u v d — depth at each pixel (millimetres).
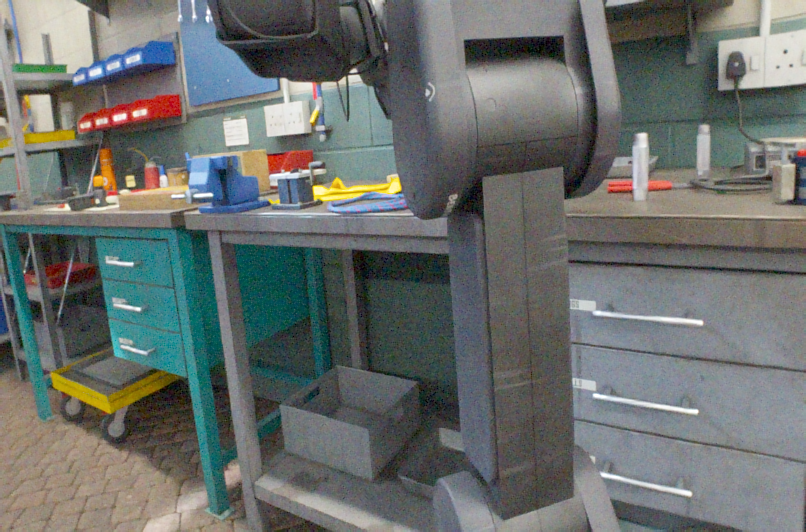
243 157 1772
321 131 1964
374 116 1877
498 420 566
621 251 873
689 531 1154
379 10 892
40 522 1752
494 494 595
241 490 1870
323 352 2161
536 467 585
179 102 2409
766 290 759
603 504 607
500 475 574
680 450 872
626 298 877
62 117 3100
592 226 849
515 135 518
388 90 1014
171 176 2371
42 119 3252
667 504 900
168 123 2508
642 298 863
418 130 522
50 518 1775
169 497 1852
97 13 2704
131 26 2557
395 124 603
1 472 2072
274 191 1838
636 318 833
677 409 824
